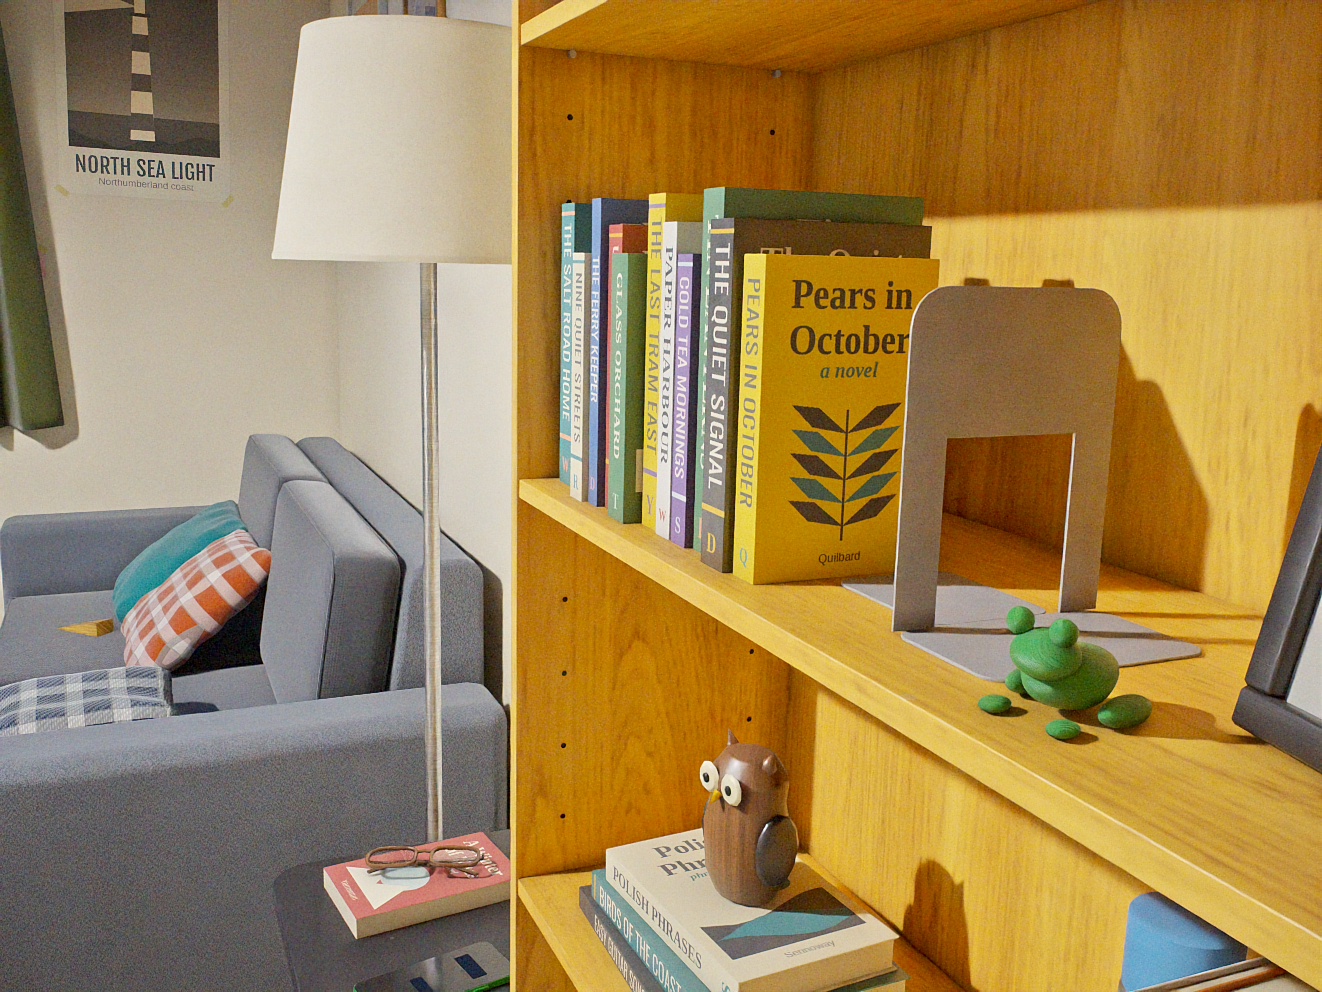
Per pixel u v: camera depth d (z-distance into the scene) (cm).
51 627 279.7
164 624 248.9
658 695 105.8
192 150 327.0
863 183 95.8
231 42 326.3
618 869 93.2
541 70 92.1
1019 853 82.7
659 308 77.0
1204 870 35.8
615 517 82.6
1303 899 34.2
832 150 99.7
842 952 81.5
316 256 139.1
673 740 107.2
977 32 81.9
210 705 233.6
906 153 90.4
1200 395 66.7
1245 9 62.8
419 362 253.7
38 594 310.4
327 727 180.2
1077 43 73.9
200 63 324.1
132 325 328.9
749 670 109.1
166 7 318.6
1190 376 67.3
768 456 65.5
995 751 44.3
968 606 62.7
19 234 304.4
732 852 85.6
